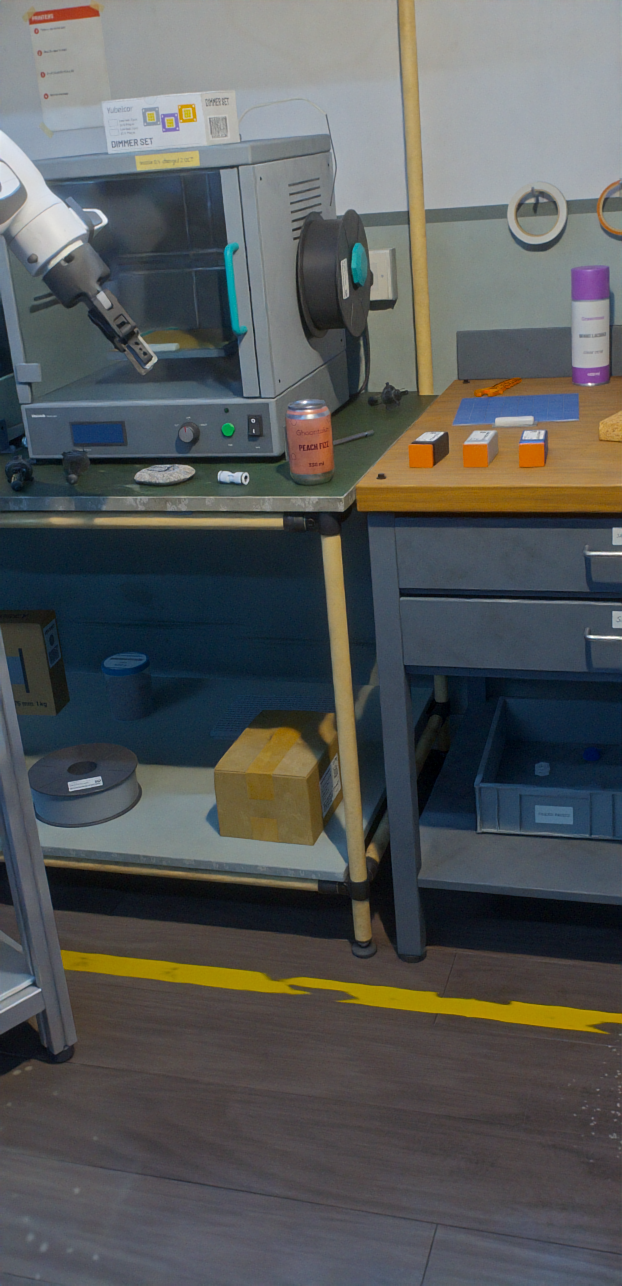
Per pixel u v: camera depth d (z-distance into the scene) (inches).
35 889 72.07
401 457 75.31
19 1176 67.91
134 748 99.98
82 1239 63.67
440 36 88.74
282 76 92.68
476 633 72.44
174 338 87.02
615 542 68.20
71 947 86.87
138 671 103.05
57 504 76.71
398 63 90.16
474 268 93.96
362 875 81.10
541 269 92.66
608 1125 67.85
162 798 92.07
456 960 82.08
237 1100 71.88
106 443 81.88
